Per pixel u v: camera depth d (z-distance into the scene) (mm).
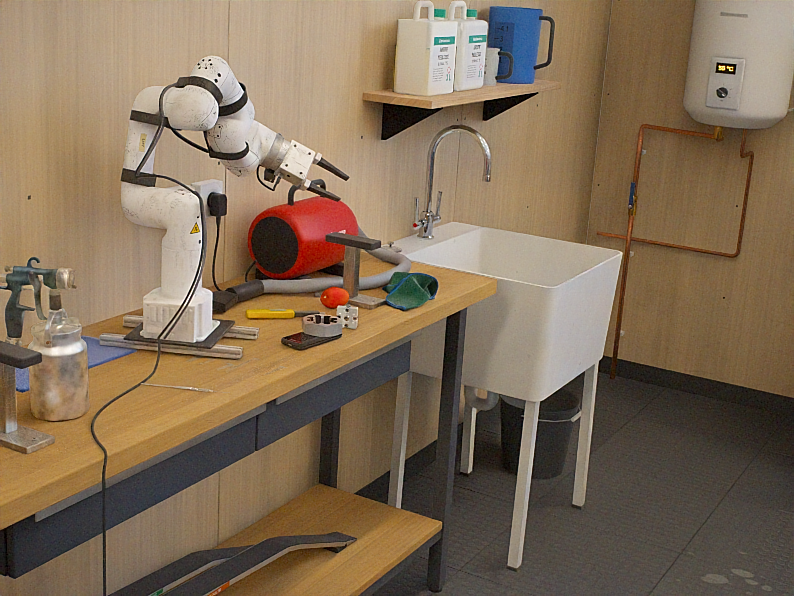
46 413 1969
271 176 2622
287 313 2601
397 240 3574
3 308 2274
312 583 2846
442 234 3689
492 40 3740
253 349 2395
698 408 4788
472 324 3301
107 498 1968
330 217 2881
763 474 4186
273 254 2821
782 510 3910
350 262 2738
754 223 4676
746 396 4835
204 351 2328
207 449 2188
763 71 4192
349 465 3599
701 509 3880
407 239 3594
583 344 3473
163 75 2543
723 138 4521
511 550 3401
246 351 2380
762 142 4595
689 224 4810
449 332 3065
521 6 4042
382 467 3793
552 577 3388
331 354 2396
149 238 2604
